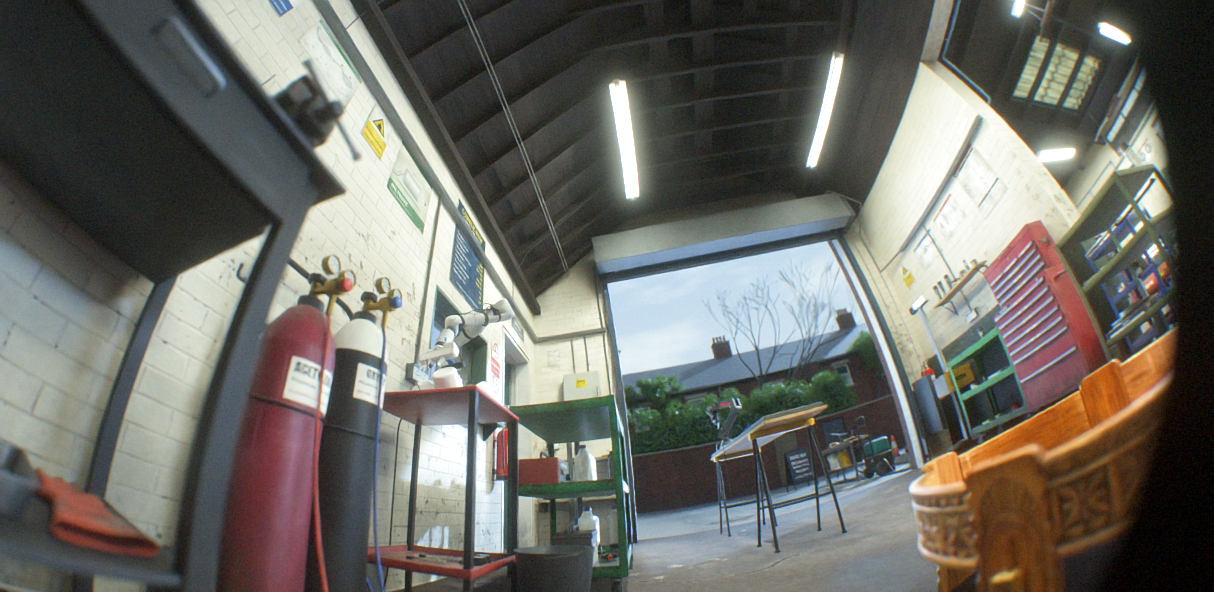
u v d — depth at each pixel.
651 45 2.997
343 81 1.623
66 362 0.443
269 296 0.471
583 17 2.719
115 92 0.274
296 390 0.744
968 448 1.696
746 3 2.469
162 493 0.585
